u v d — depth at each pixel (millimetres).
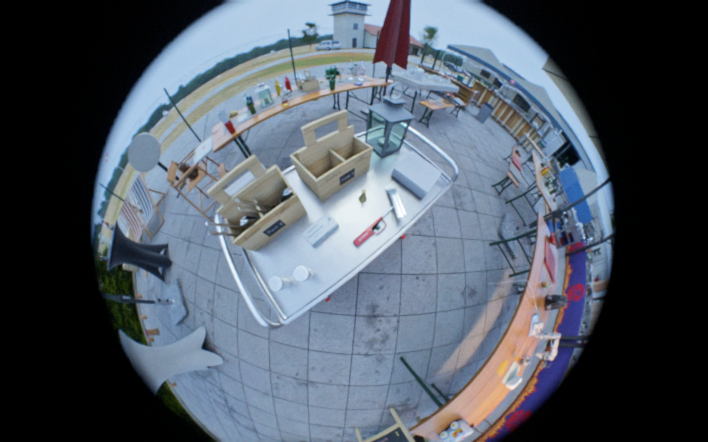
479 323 1065
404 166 541
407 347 1022
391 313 1145
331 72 1400
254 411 538
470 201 1613
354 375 910
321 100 2400
